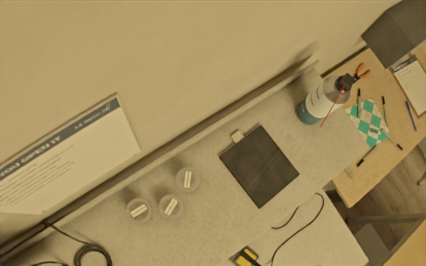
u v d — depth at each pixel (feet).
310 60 2.958
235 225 2.339
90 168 1.700
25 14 0.554
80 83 0.919
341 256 3.667
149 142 2.058
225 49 1.408
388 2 2.701
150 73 1.166
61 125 1.075
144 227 2.255
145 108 1.462
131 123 1.524
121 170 2.272
